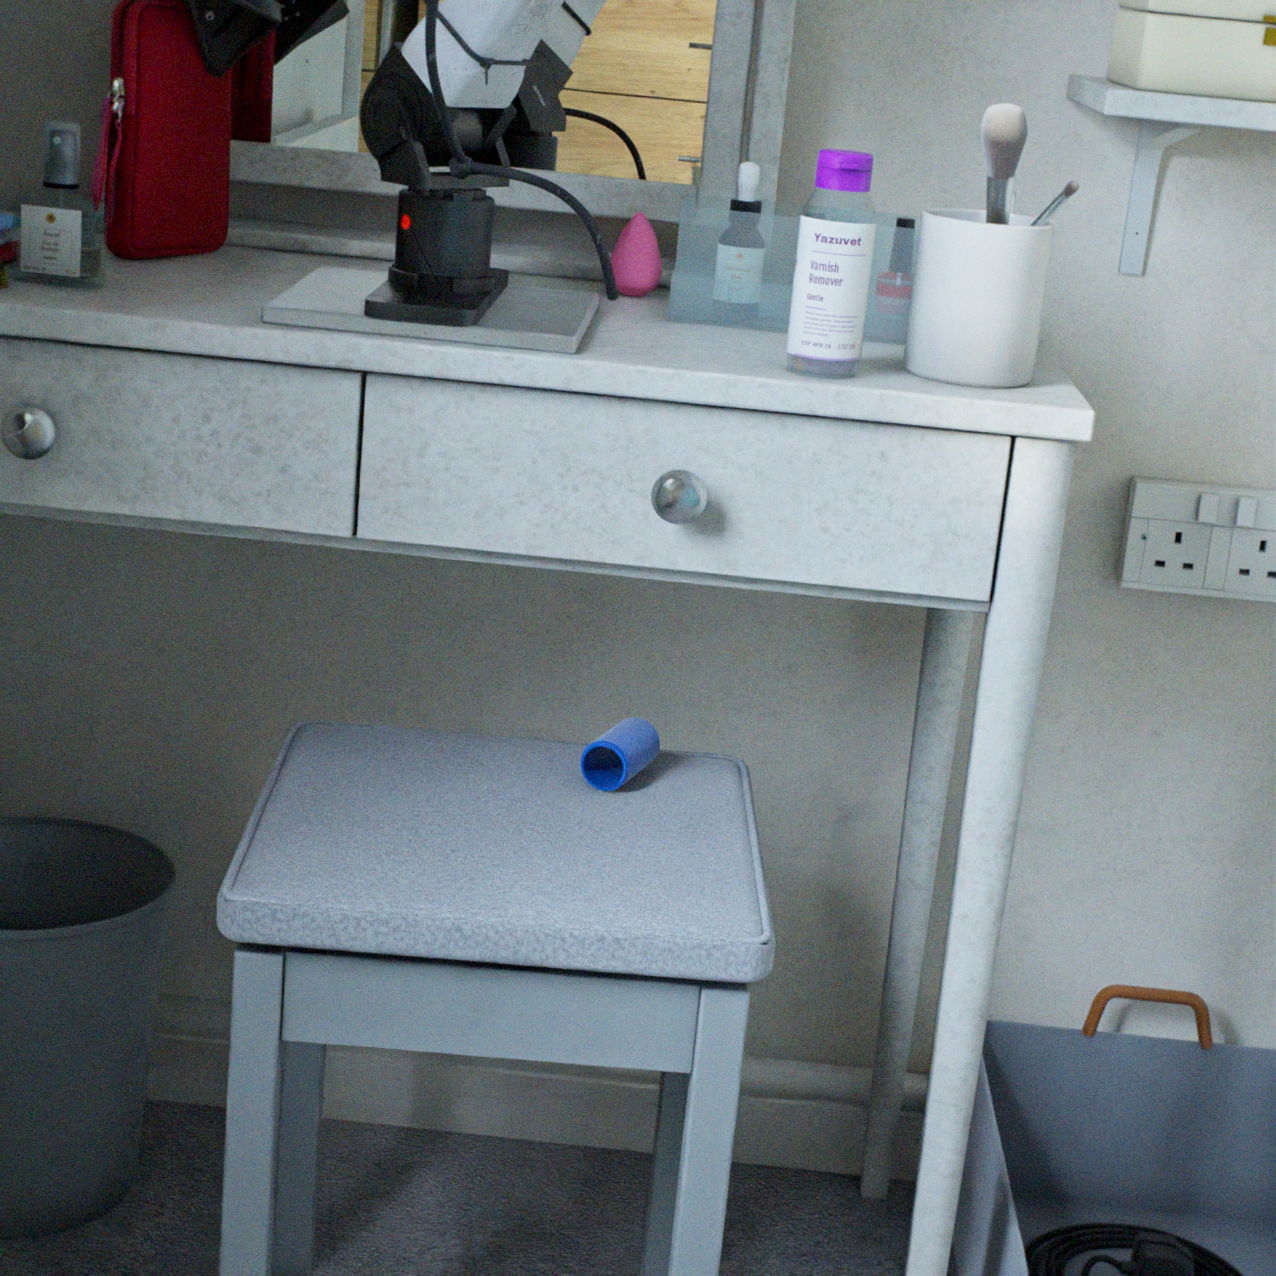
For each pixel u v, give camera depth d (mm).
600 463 1458
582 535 1471
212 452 1467
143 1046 1850
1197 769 1942
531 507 1467
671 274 1756
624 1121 2036
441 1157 2003
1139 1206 2005
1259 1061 1963
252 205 1851
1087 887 1975
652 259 1692
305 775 1595
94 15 1816
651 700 1948
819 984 2011
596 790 1607
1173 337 1845
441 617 1937
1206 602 1902
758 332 1597
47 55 1826
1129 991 1955
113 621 1951
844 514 1459
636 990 1435
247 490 1473
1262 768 1939
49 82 1832
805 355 1442
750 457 1452
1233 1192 1997
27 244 1510
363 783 1580
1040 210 1823
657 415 1448
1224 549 1856
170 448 1468
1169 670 1920
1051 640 1917
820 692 1939
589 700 1950
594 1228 1915
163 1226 1859
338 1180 1951
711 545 1469
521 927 1405
